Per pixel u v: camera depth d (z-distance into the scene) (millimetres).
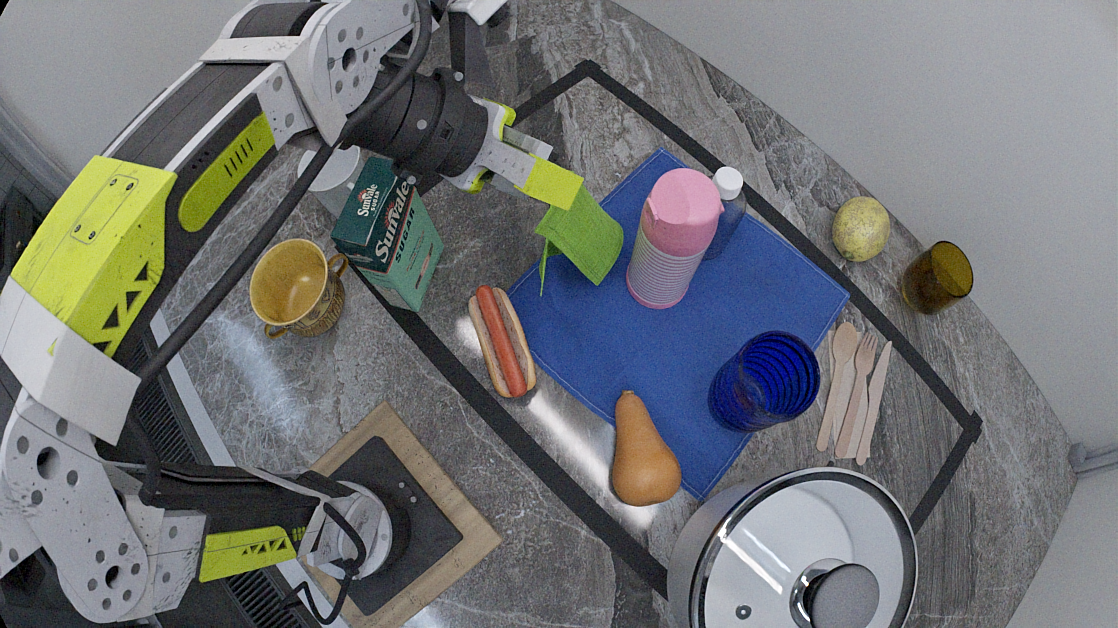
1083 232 358
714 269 605
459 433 546
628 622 477
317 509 291
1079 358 440
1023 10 274
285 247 540
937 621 448
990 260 521
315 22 181
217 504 193
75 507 106
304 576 492
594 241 490
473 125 308
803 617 317
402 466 511
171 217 140
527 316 588
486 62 303
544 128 677
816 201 638
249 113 161
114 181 132
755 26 598
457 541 482
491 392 561
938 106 456
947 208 539
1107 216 311
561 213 417
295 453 537
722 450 535
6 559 64
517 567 499
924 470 516
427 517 490
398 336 583
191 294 606
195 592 1222
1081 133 296
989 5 309
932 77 437
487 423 549
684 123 679
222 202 164
